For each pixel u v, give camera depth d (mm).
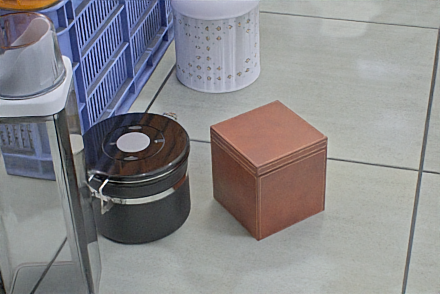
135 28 1232
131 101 1235
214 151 1008
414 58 1324
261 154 946
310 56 1341
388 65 1309
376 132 1163
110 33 1153
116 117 1023
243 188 974
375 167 1099
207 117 1209
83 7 1027
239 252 976
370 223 1009
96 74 1116
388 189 1061
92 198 958
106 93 1163
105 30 1107
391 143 1141
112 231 986
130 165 943
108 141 982
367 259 959
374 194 1054
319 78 1285
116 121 1016
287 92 1256
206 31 1203
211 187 1077
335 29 1412
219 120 1201
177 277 946
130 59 1215
